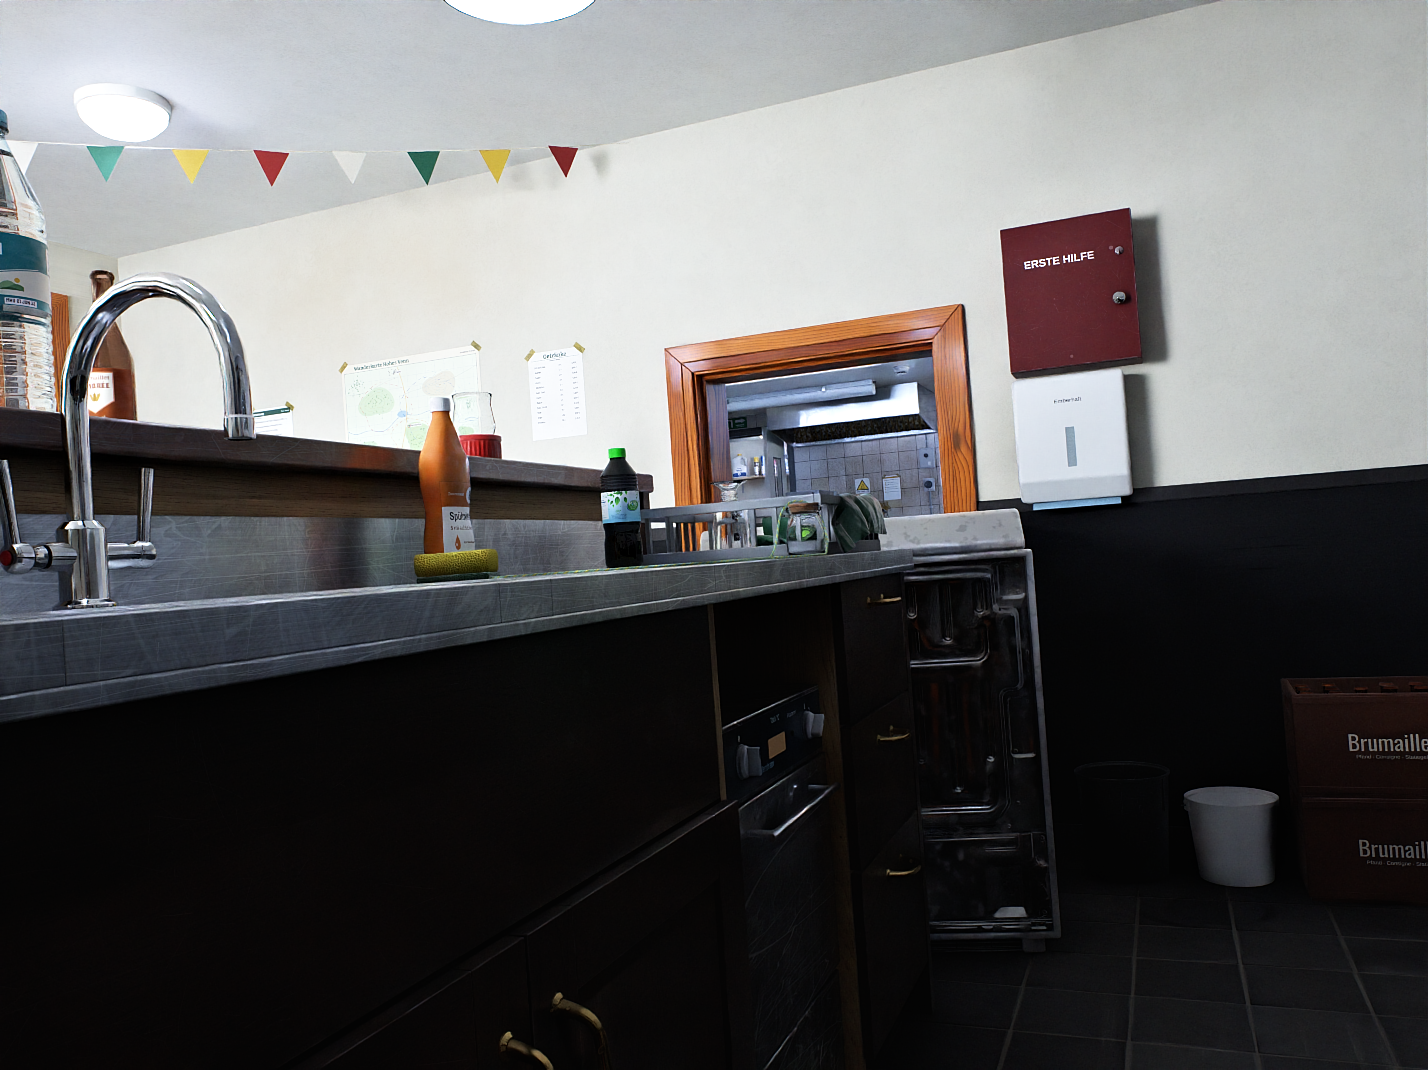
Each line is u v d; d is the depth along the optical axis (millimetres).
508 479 1853
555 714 944
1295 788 2708
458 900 800
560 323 3696
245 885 621
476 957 804
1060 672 3101
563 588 893
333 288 4055
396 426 3952
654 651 1134
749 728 1425
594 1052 943
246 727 629
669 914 1080
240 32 2735
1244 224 2913
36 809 511
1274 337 2889
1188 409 2969
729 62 3090
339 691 702
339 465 1471
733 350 3438
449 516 1554
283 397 4149
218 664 564
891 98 3266
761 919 1417
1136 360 2949
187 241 4319
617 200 3611
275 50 2839
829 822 1719
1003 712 2402
